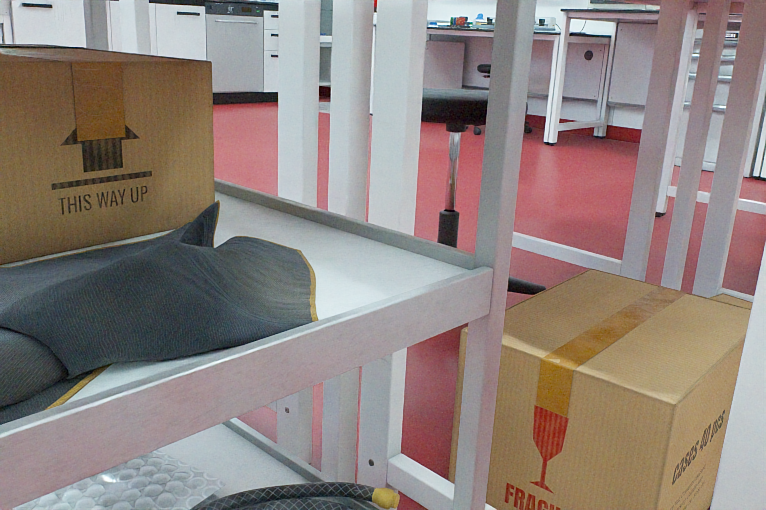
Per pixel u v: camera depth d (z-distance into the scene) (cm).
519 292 194.4
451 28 546.6
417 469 102.1
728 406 113.7
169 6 598.7
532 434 104.4
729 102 173.3
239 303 52.8
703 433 104.6
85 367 43.4
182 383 43.1
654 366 100.3
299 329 49.9
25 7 523.8
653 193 190.7
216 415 45.6
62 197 66.5
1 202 62.4
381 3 89.6
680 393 92.9
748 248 274.8
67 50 85.2
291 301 58.0
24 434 36.8
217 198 91.5
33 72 62.1
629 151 499.5
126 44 137.4
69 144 65.9
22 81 61.5
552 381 100.3
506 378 105.4
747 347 65.4
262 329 49.5
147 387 41.4
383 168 94.3
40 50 82.4
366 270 67.1
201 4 619.0
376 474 106.5
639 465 94.4
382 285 63.4
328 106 682.6
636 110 537.4
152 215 74.3
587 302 123.3
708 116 180.9
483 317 66.9
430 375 161.4
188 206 77.5
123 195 71.3
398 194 93.2
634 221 195.7
